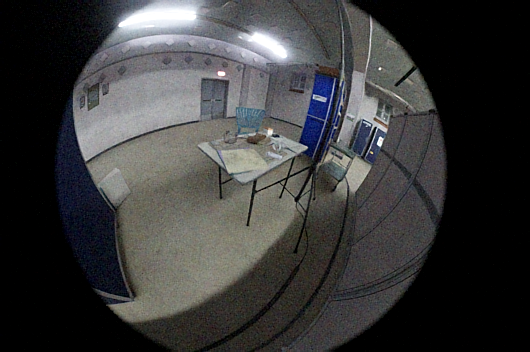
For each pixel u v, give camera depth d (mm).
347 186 1922
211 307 401
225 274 684
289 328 231
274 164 756
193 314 296
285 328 238
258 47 3318
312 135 2211
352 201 1545
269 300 506
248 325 289
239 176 607
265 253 889
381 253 287
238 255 851
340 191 1759
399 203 347
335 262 739
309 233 1079
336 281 549
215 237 965
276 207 1374
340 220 1216
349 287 327
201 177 1656
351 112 2362
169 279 499
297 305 435
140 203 1022
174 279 518
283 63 4314
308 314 325
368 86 2482
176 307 296
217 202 1328
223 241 945
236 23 1456
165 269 561
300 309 392
